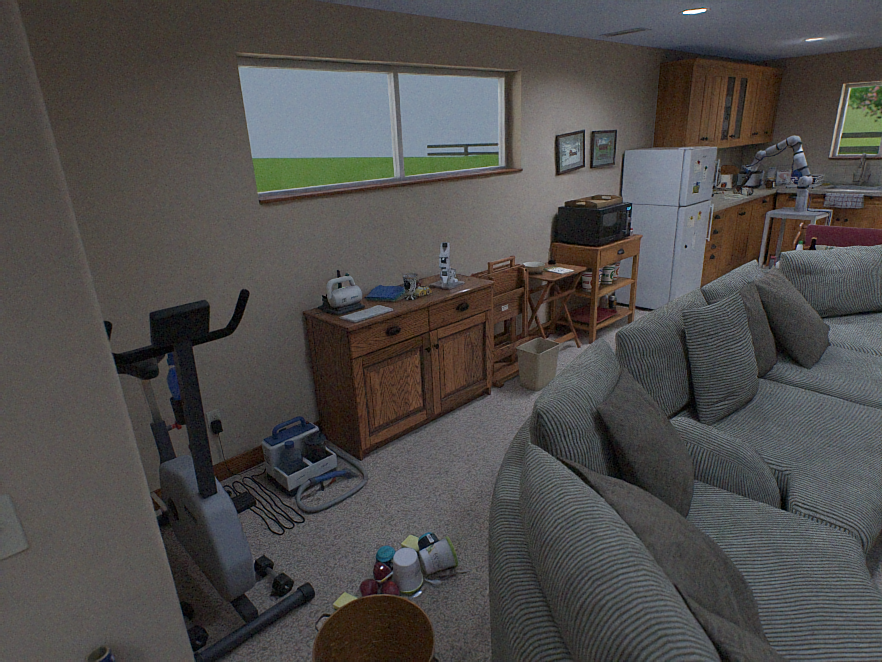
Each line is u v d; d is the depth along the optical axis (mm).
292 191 2991
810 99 6377
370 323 2837
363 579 2235
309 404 3233
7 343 866
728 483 1959
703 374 2288
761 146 6860
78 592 1024
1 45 785
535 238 4400
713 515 1800
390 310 2963
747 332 2436
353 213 3152
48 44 2052
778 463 2070
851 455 2077
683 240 4852
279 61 2785
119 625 1092
